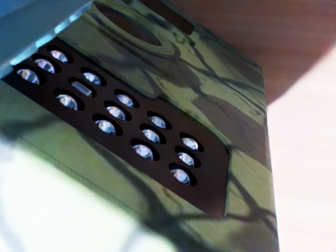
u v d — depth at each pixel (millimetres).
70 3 68
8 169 76
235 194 99
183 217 81
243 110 147
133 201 77
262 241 90
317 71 215
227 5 211
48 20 56
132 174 83
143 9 170
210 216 86
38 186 76
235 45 216
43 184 76
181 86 132
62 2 64
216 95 144
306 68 215
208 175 101
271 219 99
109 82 110
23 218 78
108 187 77
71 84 99
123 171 82
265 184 111
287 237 242
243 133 131
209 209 90
